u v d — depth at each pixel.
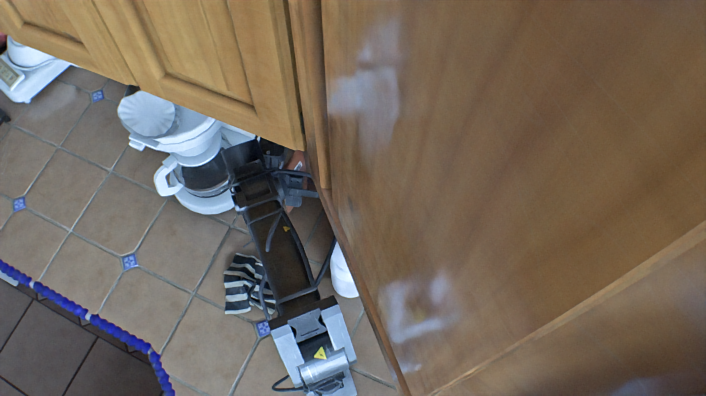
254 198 0.764
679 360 0.117
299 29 0.410
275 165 0.914
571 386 0.178
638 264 0.109
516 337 0.191
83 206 1.187
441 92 0.184
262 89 0.601
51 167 1.231
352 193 0.433
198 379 1.024
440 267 0.258
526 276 0.166
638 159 0.099
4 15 0.724
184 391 1.014
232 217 1.175
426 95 0.199
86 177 1.219
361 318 1.078
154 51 0.651
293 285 0.654
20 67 1.265
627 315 0.126
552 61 0.116
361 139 0.334
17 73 1.265
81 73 1.354
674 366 0.120
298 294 0.637
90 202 1.193
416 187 0.253
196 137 0.906
